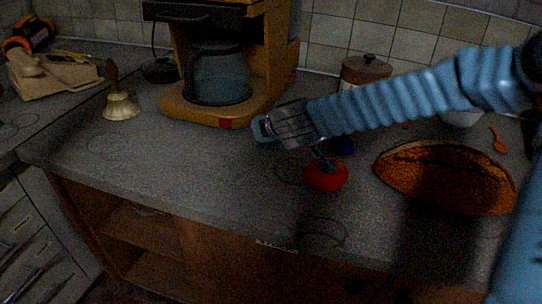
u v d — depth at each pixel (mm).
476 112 823
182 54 834
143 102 879
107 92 917
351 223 599
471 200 576
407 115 385
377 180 685
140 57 1098
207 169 693
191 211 618
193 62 686
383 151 720
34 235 904
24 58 827
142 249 1320
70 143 740
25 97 865
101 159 703
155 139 761
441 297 633
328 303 790
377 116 408
